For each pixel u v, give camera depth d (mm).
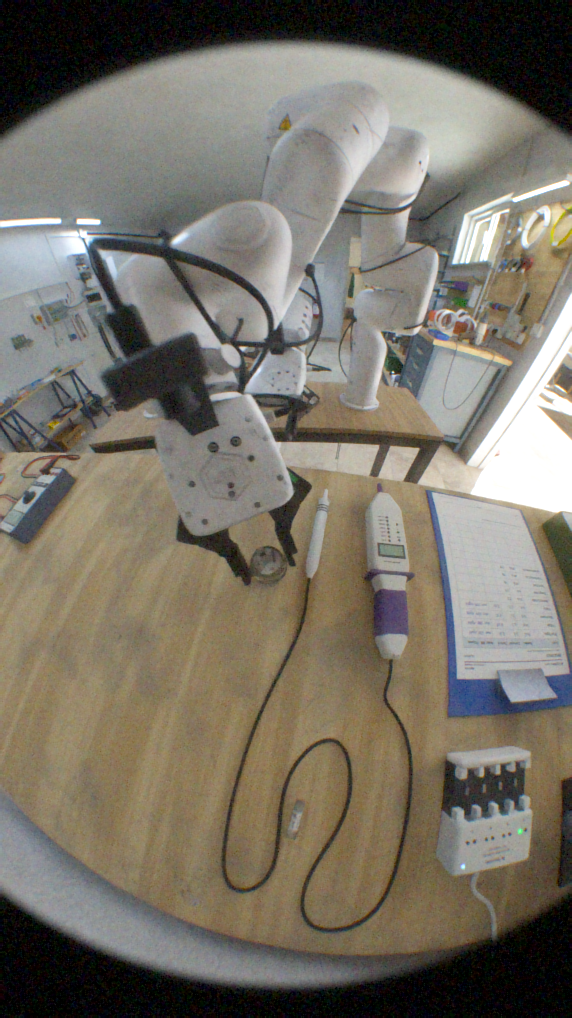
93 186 739
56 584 268
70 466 452
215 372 139
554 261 490
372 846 99
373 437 550
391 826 109
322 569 284
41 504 334
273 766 155
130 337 57
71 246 1336
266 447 169
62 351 1893
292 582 275
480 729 153
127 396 60
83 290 1789
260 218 82
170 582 276
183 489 163
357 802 129
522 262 682
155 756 154
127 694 190
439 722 166
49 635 220
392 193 153
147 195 1193
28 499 318
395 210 173
